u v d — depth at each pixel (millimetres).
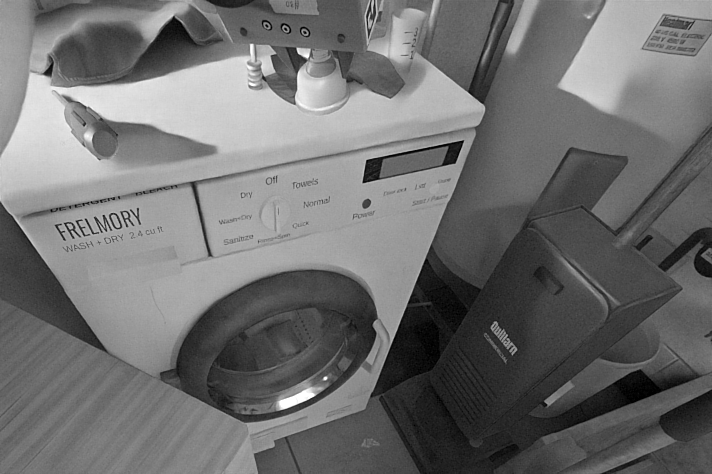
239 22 272
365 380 1016
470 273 1128
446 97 478
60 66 452
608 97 706
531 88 778
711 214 937
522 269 697
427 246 652
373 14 253
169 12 496
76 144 411
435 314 1330
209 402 746
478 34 910
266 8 254
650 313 631
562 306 645
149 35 492
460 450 1049
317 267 611
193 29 519
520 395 800
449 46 909
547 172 840
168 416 299
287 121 443
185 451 285
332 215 519
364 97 475
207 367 648
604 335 641
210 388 726
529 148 834
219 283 556
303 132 431
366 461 1141
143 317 558
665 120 714
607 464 389
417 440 1104
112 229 427
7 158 396
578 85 717
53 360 324
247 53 534
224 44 548
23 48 69
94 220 412
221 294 586
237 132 429
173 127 432
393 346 1349
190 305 571
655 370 1163
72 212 399
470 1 847
